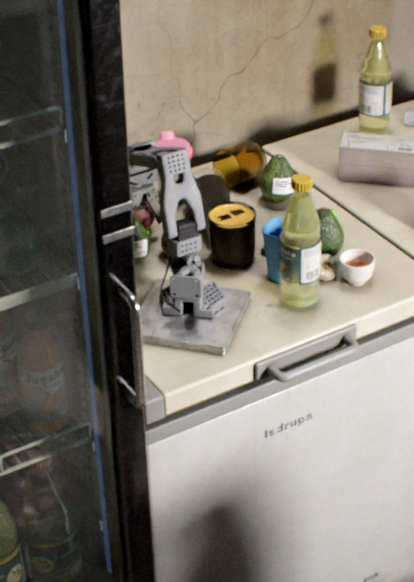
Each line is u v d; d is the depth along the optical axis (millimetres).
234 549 2344
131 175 2311
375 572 2621
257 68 2732
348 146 2556
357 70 2879
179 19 2572
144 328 2177
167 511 2201
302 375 2129
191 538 2267
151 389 2067
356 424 2356
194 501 2225
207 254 2388
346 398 2306
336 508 2445
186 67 2636
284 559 2437
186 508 2222
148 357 2139
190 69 2644
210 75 2677
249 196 2556
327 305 2246
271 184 2489
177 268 2235
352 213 2503
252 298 2269
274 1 2671
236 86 2726
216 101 2717
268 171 2488
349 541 2519
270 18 2687
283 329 2193
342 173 2588
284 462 2300
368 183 2587
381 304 2245
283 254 2181
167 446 2126
